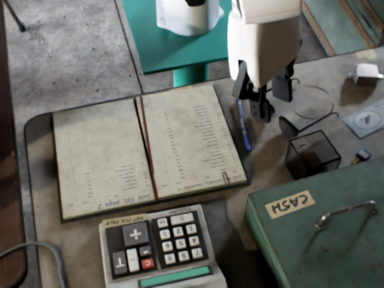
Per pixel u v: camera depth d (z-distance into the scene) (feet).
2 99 3.952
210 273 2.895
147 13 4.698
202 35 4.524
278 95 2.461
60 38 8.009
